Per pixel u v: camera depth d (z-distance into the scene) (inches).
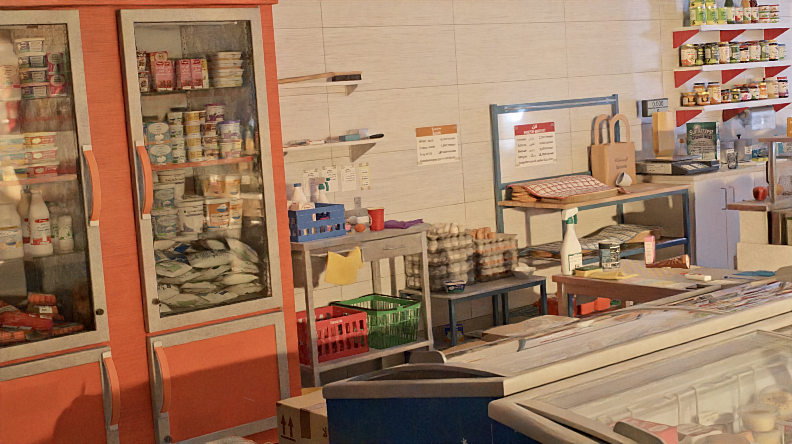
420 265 233.86
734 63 323.26
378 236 224.91
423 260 233.03
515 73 271.06
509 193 271.51
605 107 290.93
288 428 131.51
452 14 258.29
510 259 258.52
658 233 278.66
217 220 193.53
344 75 236.21
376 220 226.55
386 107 247.86
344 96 240.89
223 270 194.58
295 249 216.39
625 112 295.70
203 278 194.40
